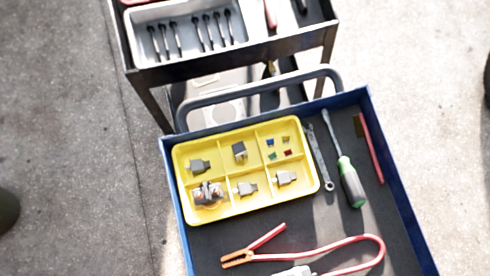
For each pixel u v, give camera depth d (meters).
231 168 0.615
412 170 1.489
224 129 0.600
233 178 0.610
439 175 1.483
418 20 1.687
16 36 1.638
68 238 1.401
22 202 1.438
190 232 0.587
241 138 0.625
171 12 0.693
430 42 1.656
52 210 1.430
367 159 0.625
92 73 1.599
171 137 0.578
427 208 1.444
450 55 1.637
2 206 1.327
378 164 0.611
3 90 1.568
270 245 0.582
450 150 1.513
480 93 1.585
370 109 0.611
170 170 0.587
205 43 0.689
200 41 0.680
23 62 1.605
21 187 1.455
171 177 0.579
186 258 0.533
